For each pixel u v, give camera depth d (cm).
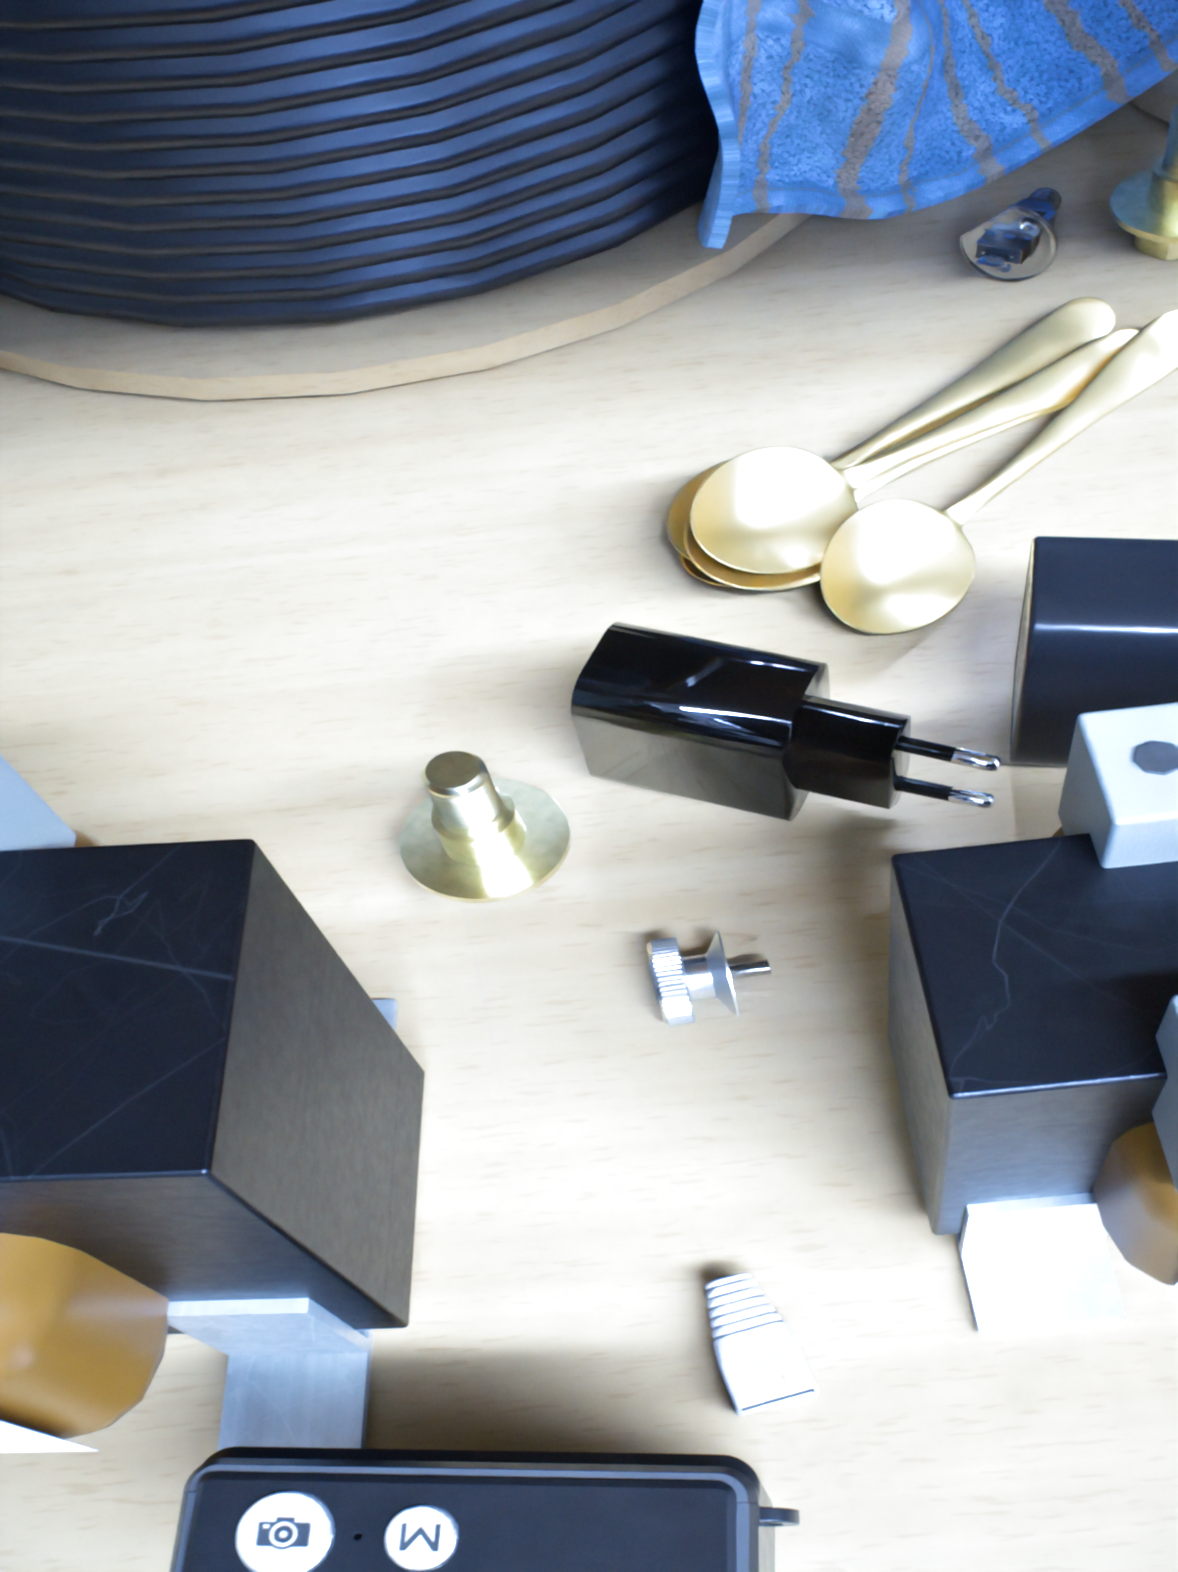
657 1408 31.1
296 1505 25.6
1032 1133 25.7
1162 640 32.8
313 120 40.7
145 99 40.2
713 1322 31.0
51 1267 24.8
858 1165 33.3
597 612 41.9
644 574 42.5
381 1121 30.4
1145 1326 31.0
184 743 40.9
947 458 43.7
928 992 24.9
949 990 24.8
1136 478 42.7
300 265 44.6
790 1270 32.3
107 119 40.6
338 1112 27.8
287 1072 25.3
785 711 34.5
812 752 35.4
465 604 42.5
